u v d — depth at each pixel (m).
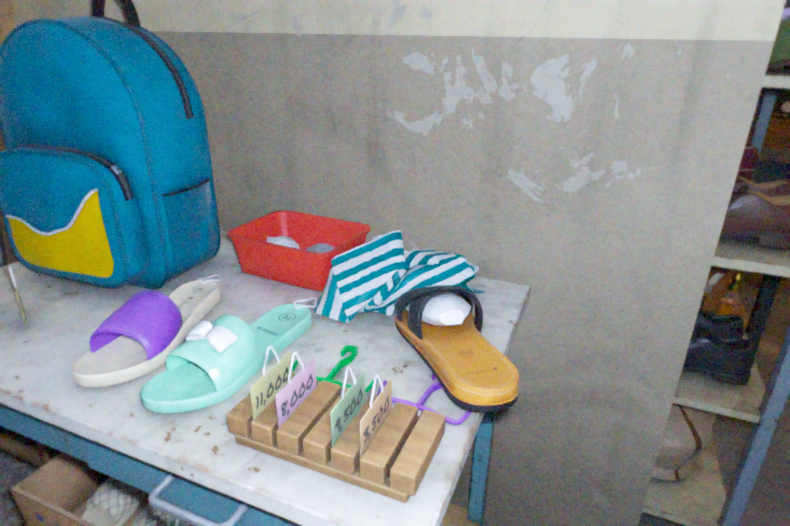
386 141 0.940
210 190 0.887
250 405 0.531
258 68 0.988
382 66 0.892
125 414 0.569
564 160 0.831
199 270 0.917
